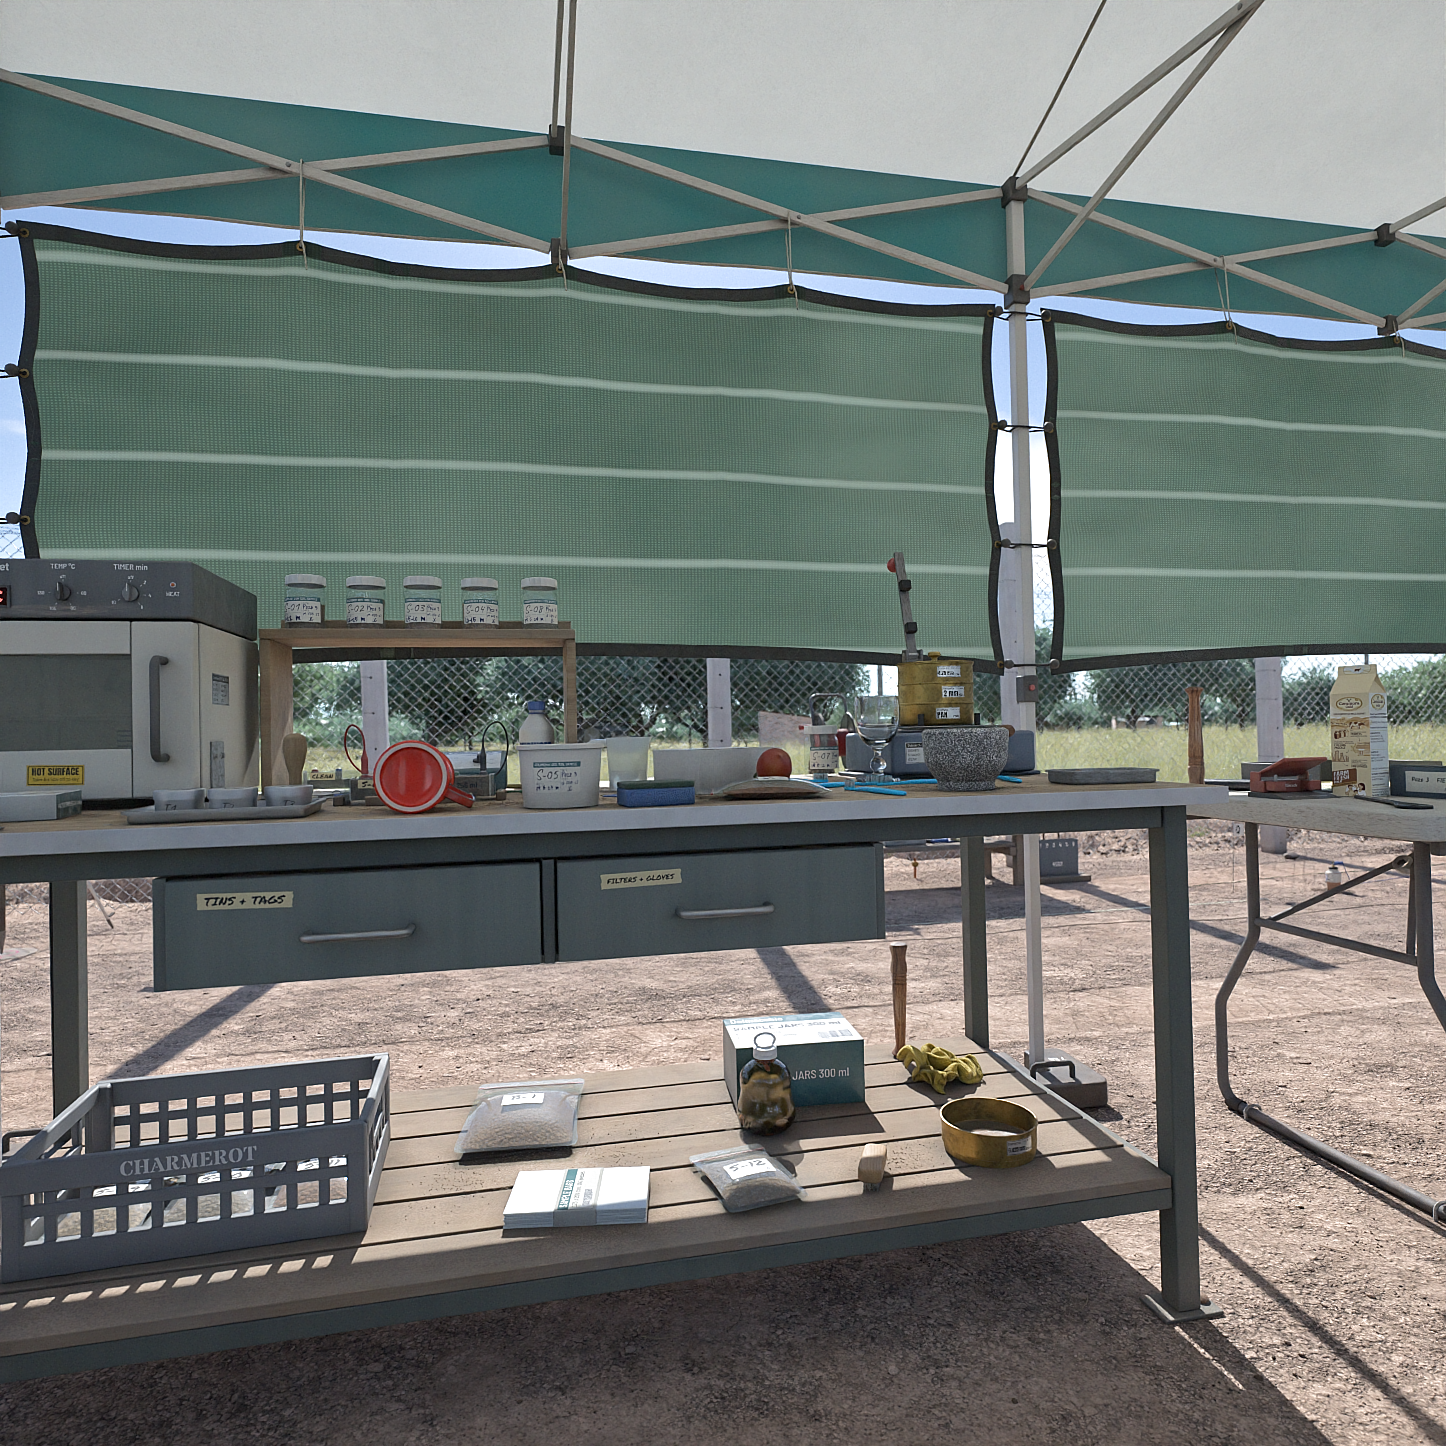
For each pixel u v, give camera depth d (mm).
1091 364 2292
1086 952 3603
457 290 1971
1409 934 1726
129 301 1836
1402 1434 1142
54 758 1344
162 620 1400
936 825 1314
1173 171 2295
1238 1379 1244
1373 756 1814
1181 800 1349
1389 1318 1364
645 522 2024
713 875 1227
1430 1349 1295
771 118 2065
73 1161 1188
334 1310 1133
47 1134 1273
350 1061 1542
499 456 1944
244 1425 1199
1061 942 3778
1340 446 2421
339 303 1903
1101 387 2295
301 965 1116
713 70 1962
